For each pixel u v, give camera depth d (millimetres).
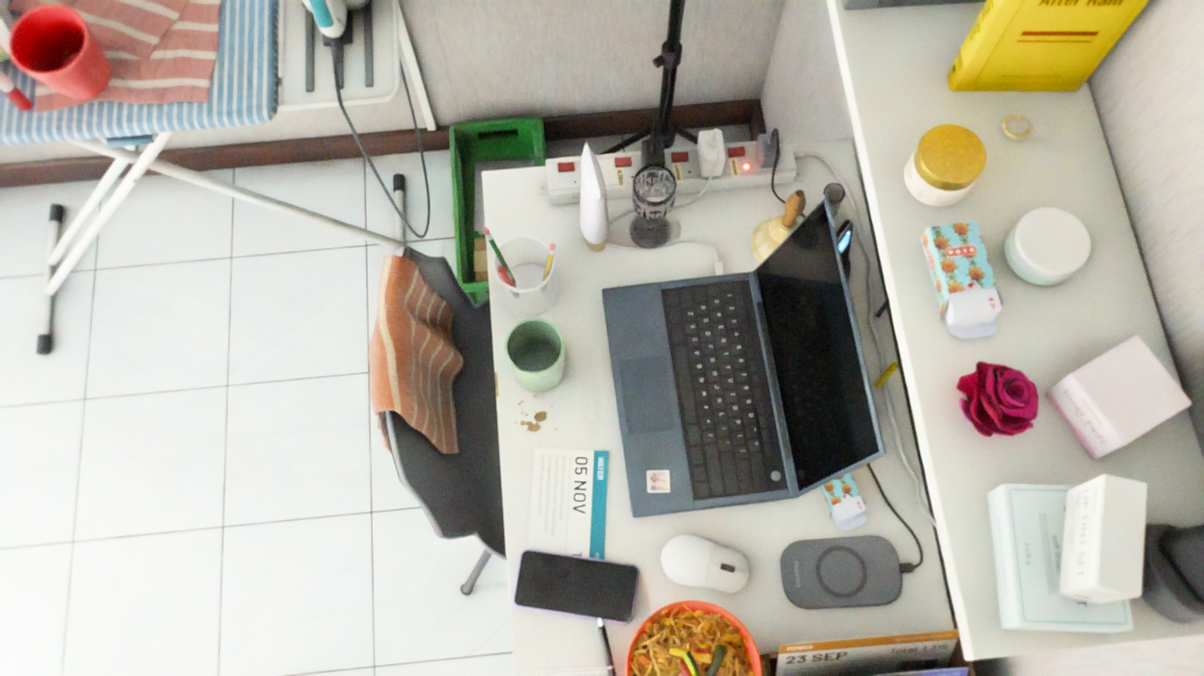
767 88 2217
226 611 2001
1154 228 818
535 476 1329
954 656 1223
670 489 1308
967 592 745
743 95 2283
